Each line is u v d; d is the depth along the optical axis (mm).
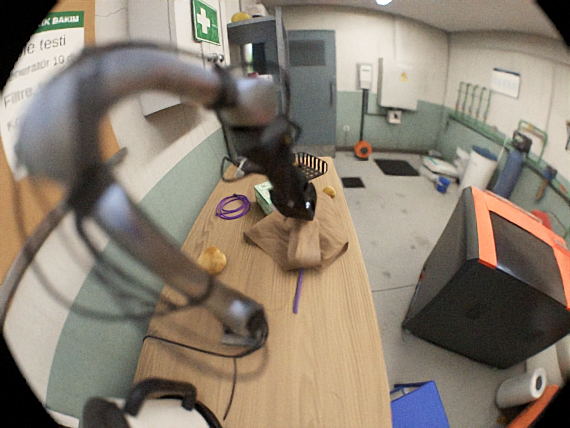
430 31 1695
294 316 393
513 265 416
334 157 3080
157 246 145
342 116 2913
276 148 271
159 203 489
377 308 1184
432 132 2928
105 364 178
